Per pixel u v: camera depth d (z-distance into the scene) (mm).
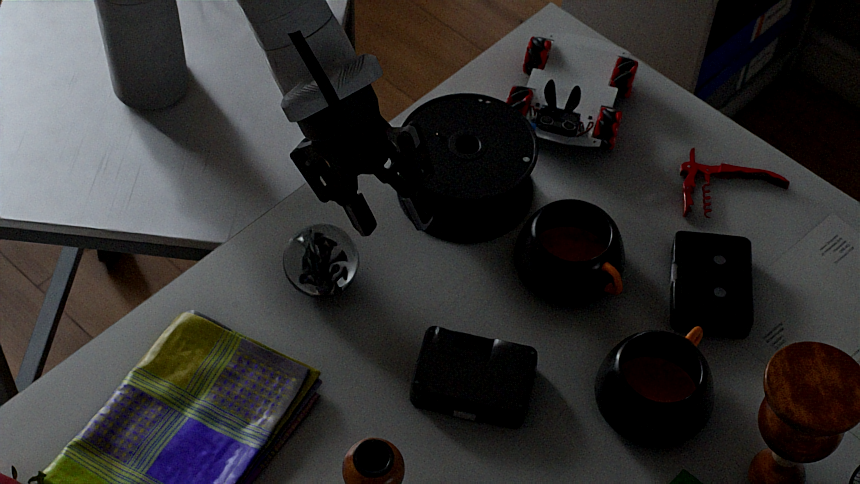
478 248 1554
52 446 1392
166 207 1644
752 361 1477
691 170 1617
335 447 1400
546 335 1488
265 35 1227
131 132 1712
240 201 1653
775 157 1648
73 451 1371
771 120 2680
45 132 1707
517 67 1723
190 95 1751
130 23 1621
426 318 1496
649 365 1456
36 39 1800
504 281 1528
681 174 1623
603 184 1615
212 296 1505
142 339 1470
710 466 1401
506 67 1723
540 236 1551
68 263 2179
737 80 2565
